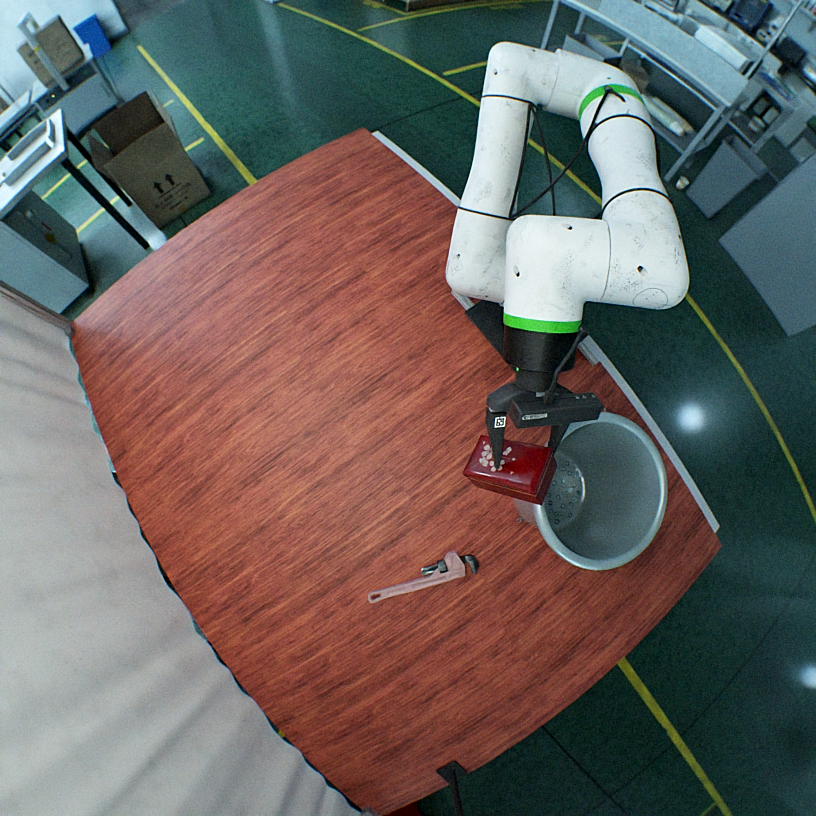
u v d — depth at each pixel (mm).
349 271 950
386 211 996
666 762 1161
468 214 613
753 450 1543
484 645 747
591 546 629
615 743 1224
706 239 1848
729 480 1511
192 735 486
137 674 496
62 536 537
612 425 603
